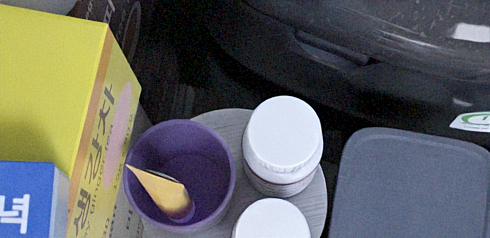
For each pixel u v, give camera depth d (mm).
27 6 495
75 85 332
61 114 329
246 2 569
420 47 536
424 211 551
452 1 525
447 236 547
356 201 553
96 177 369
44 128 328
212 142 531
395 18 530
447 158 558
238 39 664
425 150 560
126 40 689
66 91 331
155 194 424
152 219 521
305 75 659
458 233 548
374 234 548
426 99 608
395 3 529
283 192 492
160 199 430
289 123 433
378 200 553
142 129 572
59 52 335
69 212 332
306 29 562
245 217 431
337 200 552
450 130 669
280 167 431
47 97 331
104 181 387
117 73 371
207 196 524
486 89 576
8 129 328
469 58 535
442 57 538
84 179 347
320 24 549
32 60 334
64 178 324
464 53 533
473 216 550
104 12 601
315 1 539
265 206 432
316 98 710
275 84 724
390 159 559
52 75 333
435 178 556
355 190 555
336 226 548
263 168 454
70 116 329
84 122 330
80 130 328
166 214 479
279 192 492
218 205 522
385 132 561
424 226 549
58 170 324
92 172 359
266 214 431
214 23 684
